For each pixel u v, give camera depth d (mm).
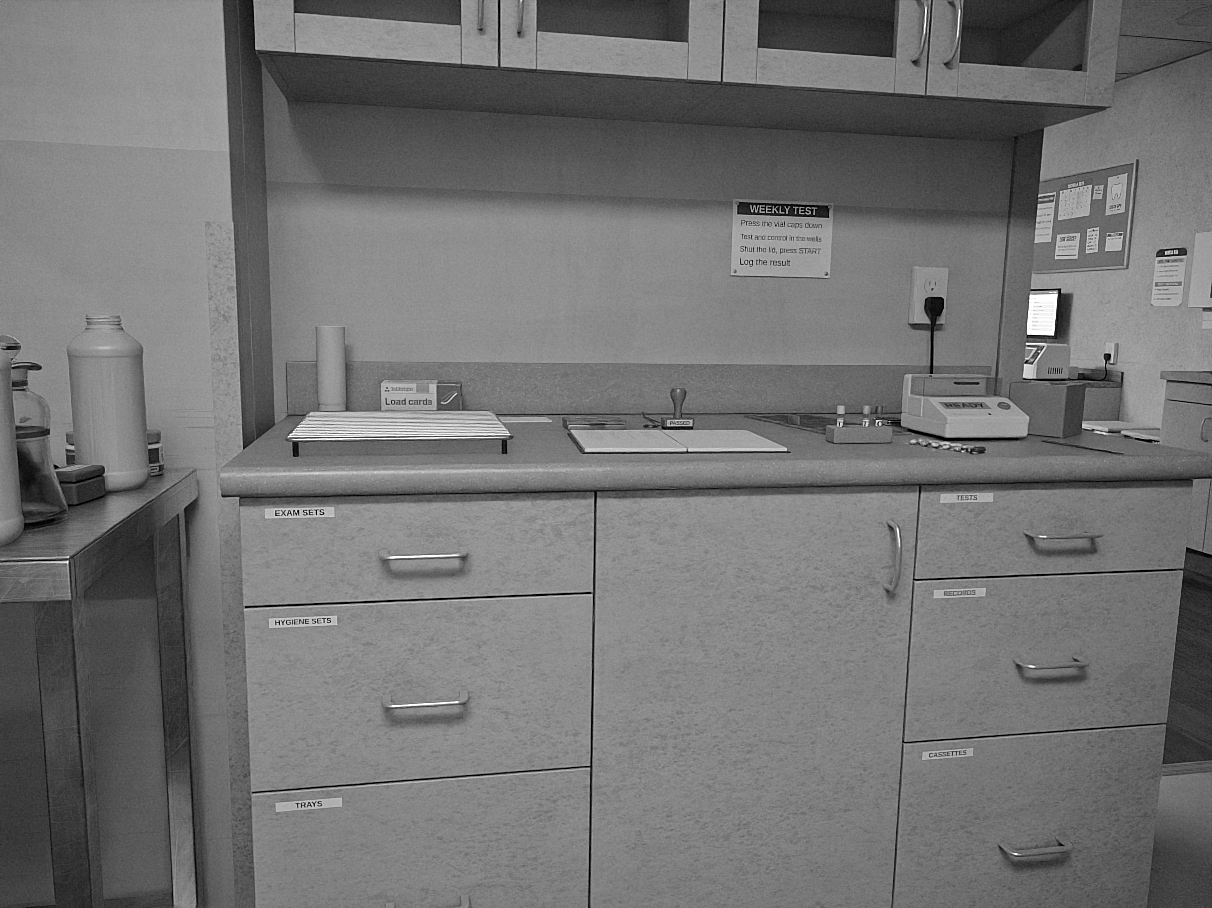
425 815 1305
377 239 1746
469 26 1408
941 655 1424
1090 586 1456
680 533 1315
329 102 1690
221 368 1416
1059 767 1495
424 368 1778
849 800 1431
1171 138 4950
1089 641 1471
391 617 1255
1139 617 1482
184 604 1375
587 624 1309
